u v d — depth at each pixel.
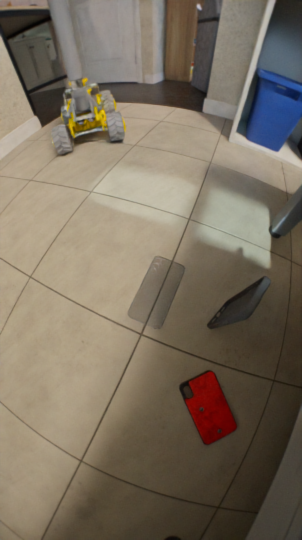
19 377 0.317
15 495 0.185
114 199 0.517
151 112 0.840
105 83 1.390
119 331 0.364
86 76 1.327
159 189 0.530
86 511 0.186
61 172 0.598
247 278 0.403
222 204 0.502
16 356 0.337
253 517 0.161
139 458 0.250
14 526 0.146
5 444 0.242
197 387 0.303
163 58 1.155
